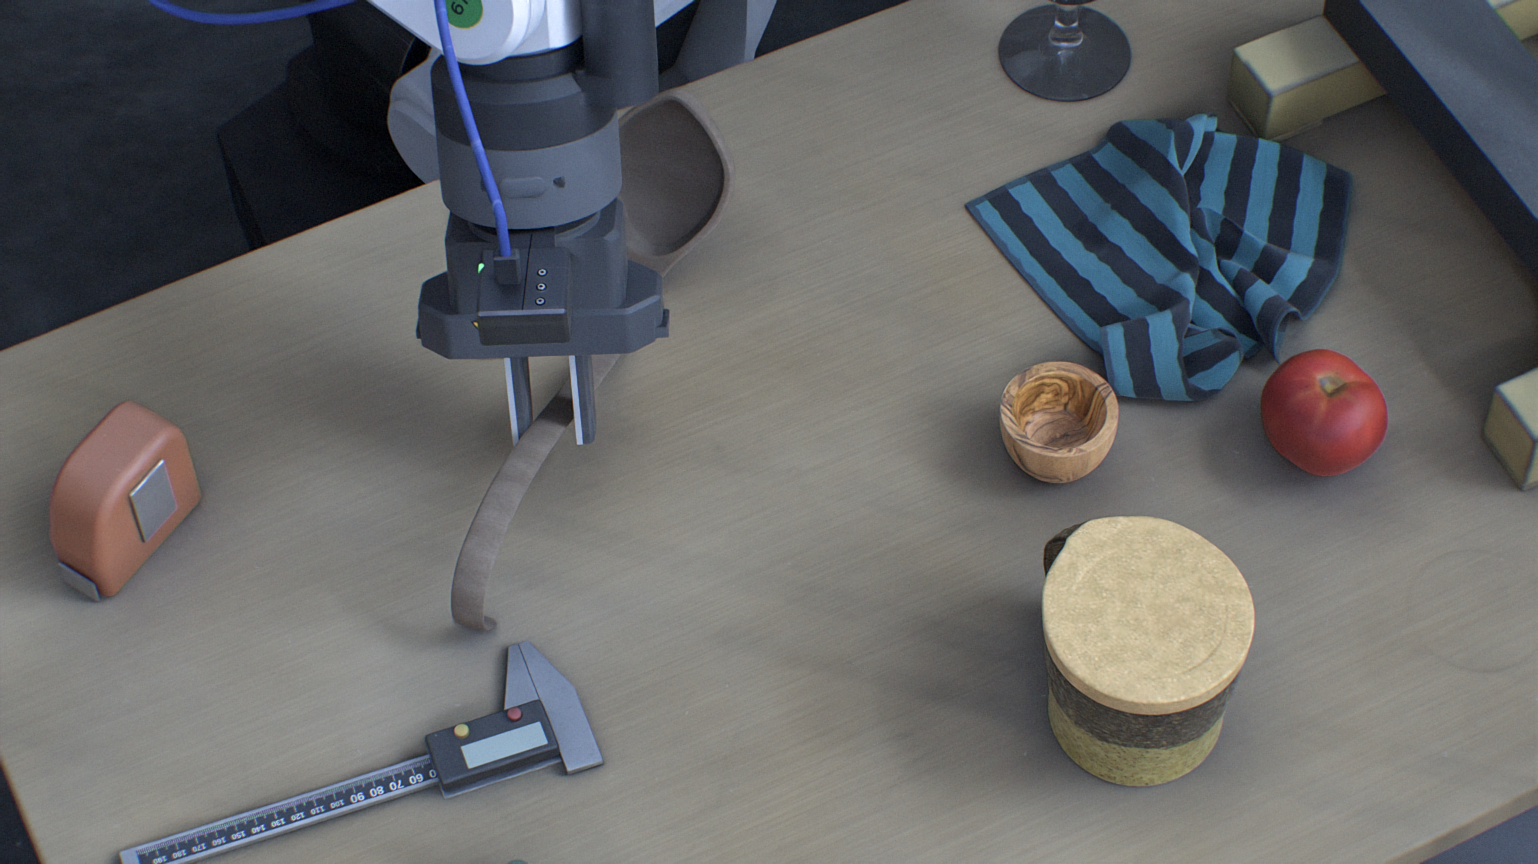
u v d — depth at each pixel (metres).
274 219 2.583
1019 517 1.664
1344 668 1.607
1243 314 1.727
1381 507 1.663
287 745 1.594
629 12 1.508
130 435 1.615
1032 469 1.654
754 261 1.763
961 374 1.717
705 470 1.684
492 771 1.570
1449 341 1.723
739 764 1.583
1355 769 1.574
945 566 1.647
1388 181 1.788
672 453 1.691
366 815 1.571
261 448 1.698
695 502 1.673
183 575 1.653
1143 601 1.527
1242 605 1.524
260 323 1.746
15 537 1.668
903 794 1.572
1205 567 1.536
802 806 1.569
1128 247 1.750
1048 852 1.552
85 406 1.716
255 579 1.651
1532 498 1.664
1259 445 1.687
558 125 1.533
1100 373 1.715
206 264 2.777
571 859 1.555
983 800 1.569
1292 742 1.584
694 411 1.706
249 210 2.608
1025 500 1.670
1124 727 1.519
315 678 1.616
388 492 1.680
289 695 1.611
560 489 1.679
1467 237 1.764
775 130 1.817
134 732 1.600
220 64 2.911
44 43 2.933
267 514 1.674
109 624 1.637
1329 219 1.767
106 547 1.613
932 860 1.551
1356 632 1.619
